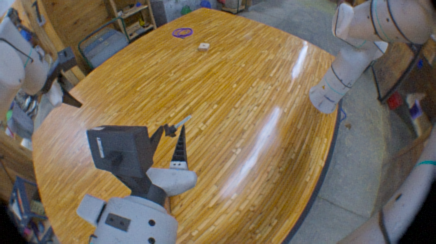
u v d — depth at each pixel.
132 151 0.107
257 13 3.258
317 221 0.707
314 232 0.639
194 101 0.569
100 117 0.531
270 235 0.255
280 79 0.625
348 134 1.198
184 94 0.593
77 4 1.171
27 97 1.445
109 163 0.090
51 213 0.183
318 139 0.432
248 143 0.453
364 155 0.978
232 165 0.411
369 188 0.697
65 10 1.054
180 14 2.247
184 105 0.559
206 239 0.265
